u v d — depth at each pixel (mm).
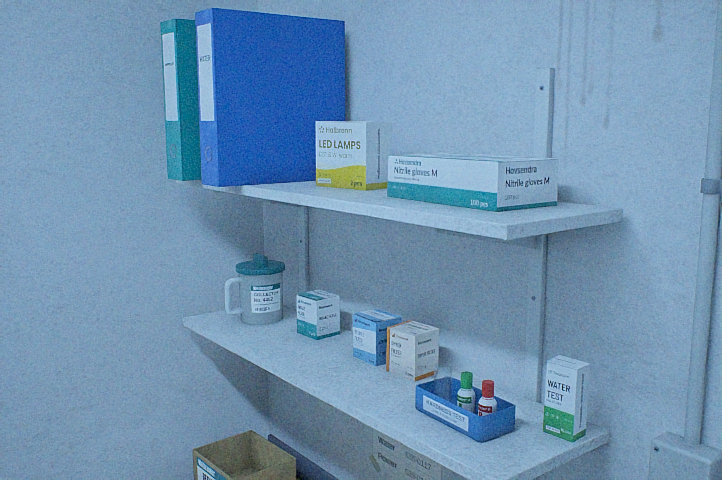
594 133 1026
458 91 1229
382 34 1372
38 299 1498
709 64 886
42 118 1457
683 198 931
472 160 972
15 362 1486
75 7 1468
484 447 984
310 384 1221
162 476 1732
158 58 1591
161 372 1694
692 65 903
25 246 1468
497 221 860
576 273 1076
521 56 1115
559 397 1005
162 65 1452
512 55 1128
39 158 1463
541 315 1125
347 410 1138
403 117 1349
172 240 1668
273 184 1354
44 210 1482
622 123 989
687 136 918
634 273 999
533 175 978
